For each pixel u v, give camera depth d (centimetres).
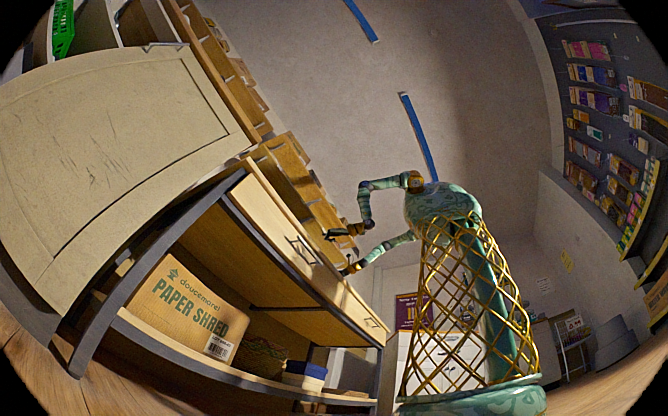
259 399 84.7
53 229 14.6
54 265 13.1
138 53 29.1
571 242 150.6
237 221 58.1
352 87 184.9
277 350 62.1
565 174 156.2
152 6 29.8
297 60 172.1
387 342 152.3
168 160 40.3
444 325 222.7
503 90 153.0
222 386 72.4
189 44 41.8
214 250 75.7
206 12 123.6
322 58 168.7
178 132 43.7
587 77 60.6
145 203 32.8
